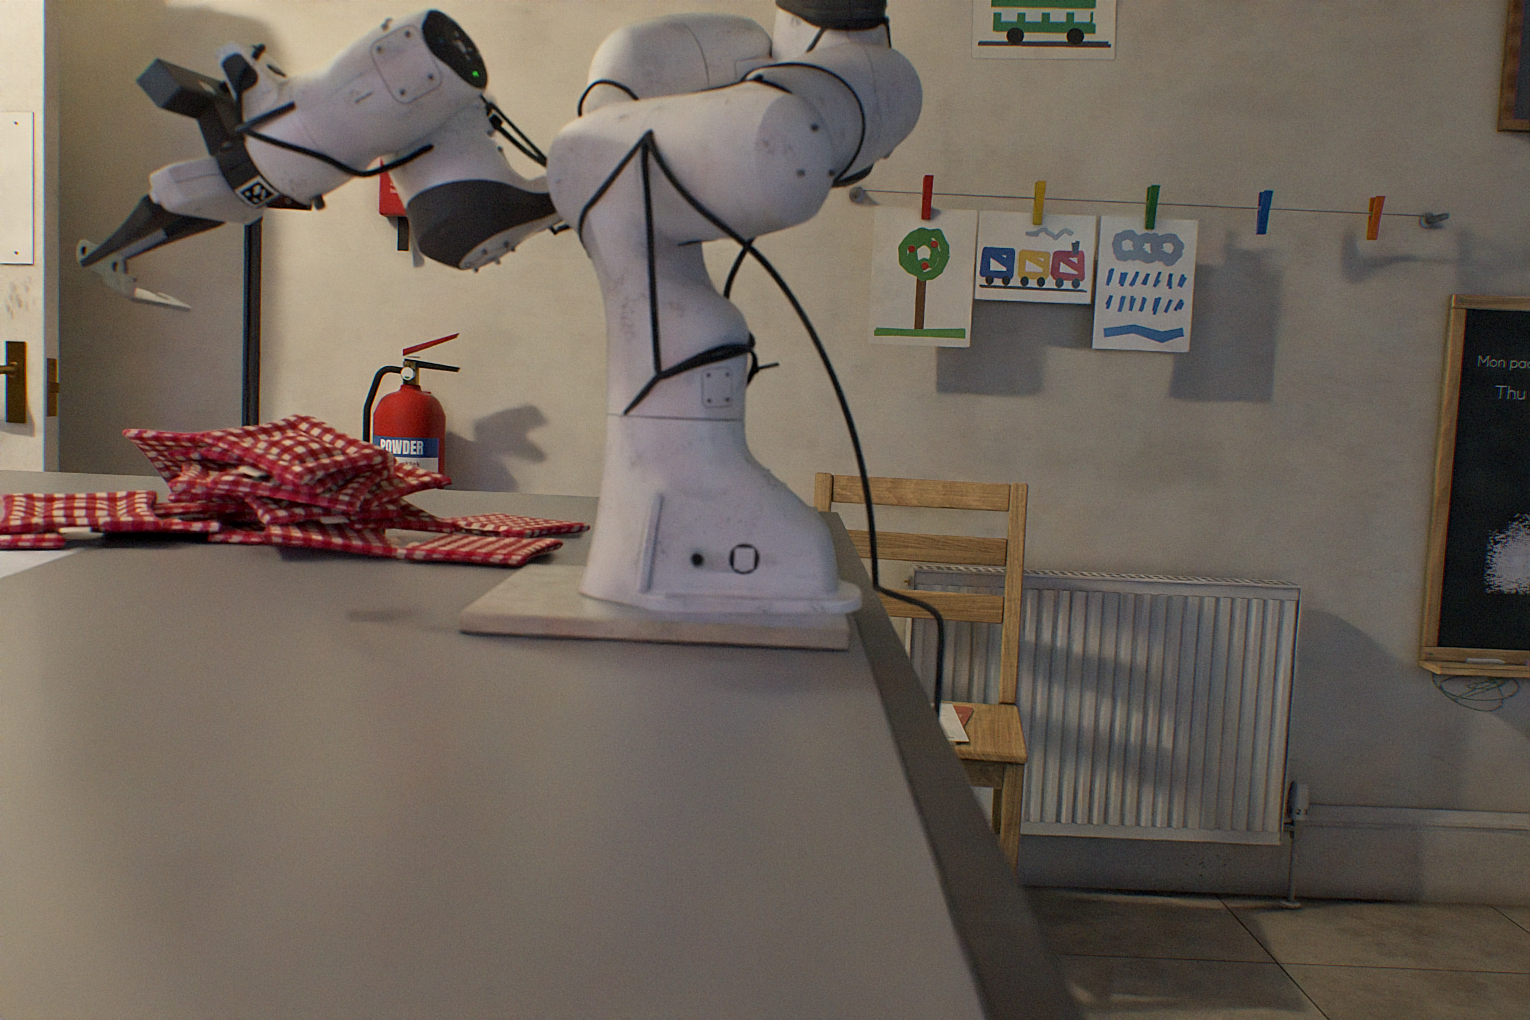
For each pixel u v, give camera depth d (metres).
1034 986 0.449
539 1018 0.405
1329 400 3.018
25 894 0.480
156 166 2.969
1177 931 2.853
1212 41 2.952
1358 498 3.037
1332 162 2.975
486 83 1.124
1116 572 3.049
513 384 3.011
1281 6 2.946
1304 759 3.086
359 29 2.946
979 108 2.963
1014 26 2.947
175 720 0.722
